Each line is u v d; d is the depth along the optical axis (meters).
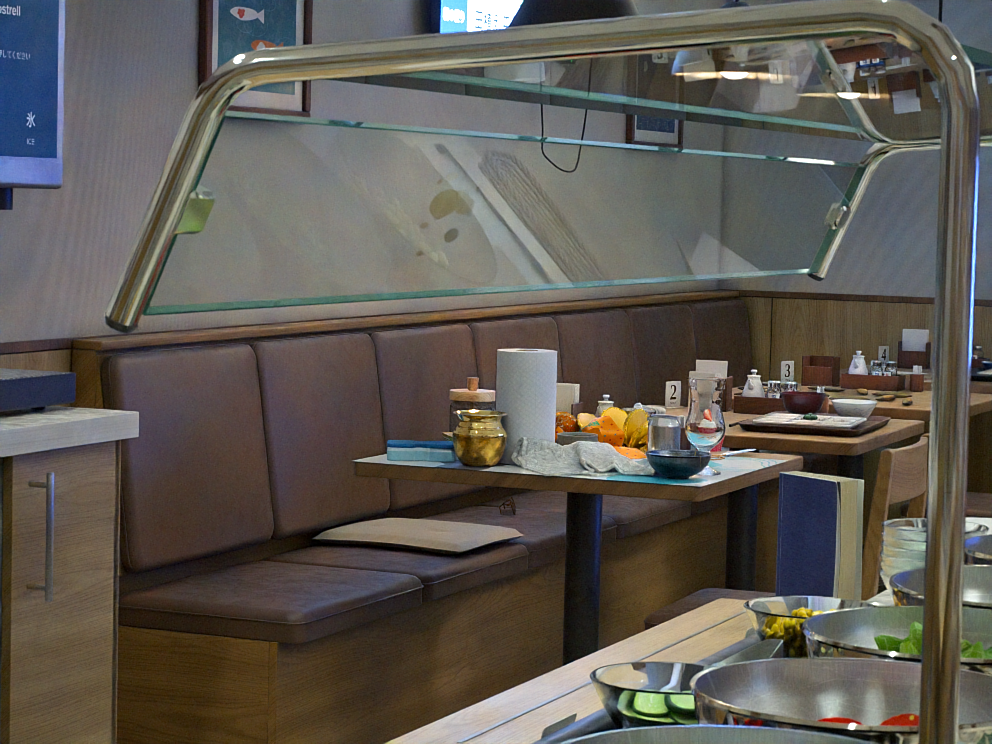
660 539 7.037
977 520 3.052
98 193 5.198
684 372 8.204
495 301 7.127
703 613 3.125
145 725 5.104
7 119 3.919
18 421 3.851
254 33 5.744
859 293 8.763
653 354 7.957
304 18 5.959
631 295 8.144
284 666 5.004
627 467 4.944
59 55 4.044
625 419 5.393
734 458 5.309
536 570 6.202
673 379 8.096
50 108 4.027
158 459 5.187
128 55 5.278
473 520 6.352
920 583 2.187
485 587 5.915
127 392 5.113
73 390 4.077
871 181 8.724
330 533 5.857
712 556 7.473
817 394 6.281
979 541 2.415
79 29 5.103
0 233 4.884
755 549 6.207
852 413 6.162
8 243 4.911
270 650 4.978
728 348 8.639
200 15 5.532
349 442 5.973
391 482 6.198
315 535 5.954
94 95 5.166
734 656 2.119
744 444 5.840
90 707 4.044
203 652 5.040
